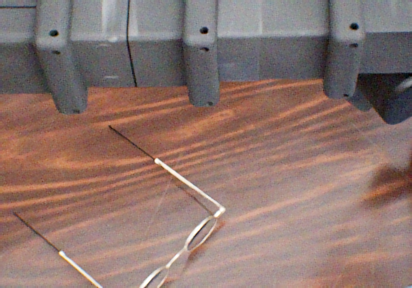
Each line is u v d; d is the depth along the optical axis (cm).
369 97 44.0
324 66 37.6
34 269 76.3
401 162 79.5
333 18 35.3
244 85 83.7
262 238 76.7
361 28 35.0
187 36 34.9
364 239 76.3
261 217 77.6
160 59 36.9
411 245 75.9
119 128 82.2
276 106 82.6
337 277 74.9
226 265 75.7
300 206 77.9
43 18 35.2
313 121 81.7
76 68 36.9
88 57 36.9
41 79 38.0
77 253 76.8
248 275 75.2
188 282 75.2
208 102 38.9
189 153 80.7
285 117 82.0
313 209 77.7
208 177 79.5
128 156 80.8
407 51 37.0
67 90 37.5
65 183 79.8
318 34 35.7
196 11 35.3
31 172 80.5
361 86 44.3
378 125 81.2
